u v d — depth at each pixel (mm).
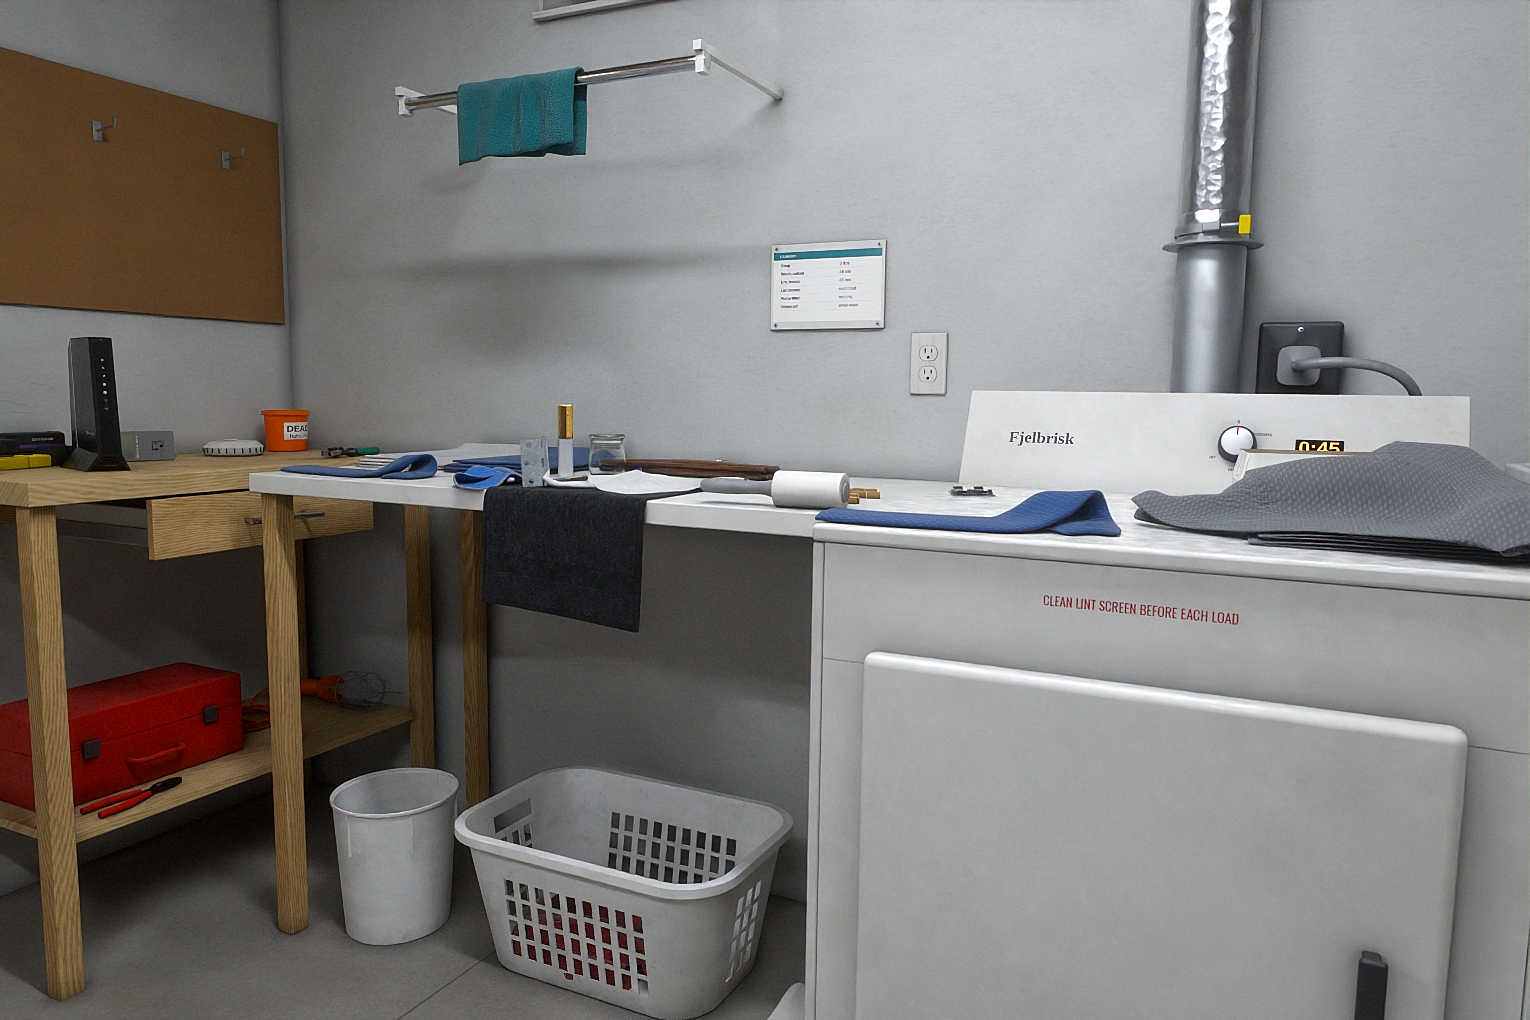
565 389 2301
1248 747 922
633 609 1532
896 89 1908
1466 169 1538
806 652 2096
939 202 1892
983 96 1839
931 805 1060
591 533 1557
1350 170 1603
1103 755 979
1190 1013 965
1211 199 1580
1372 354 1613
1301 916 915
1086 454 1567
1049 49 1783
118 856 2316
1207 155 1579
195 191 2408
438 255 2427
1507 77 1506
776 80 2011
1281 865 919
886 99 1918
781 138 2017
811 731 1152
